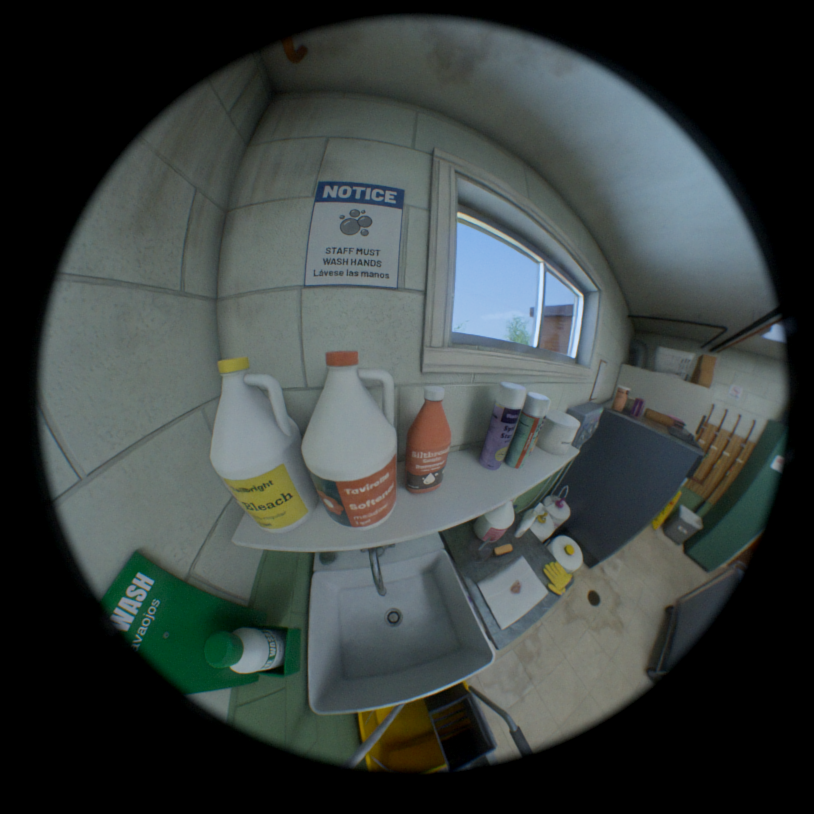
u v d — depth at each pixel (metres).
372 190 0.175
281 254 0.181
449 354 0.328
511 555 0.453
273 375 0.251
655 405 0.624
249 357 0.223
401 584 0.511
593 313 0.533
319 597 0.298
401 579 0.535
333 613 0.305
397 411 0.356
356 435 0.177
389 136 0.116
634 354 0.976
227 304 0.174
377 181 0.170
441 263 0.258
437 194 0.198
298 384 0.273
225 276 0.153
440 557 0.518
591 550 0.607
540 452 0.434
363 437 0.182
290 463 0.189
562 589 0.245
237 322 0.193
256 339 0.218
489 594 0.314
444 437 0.270
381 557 0.466
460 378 0.375
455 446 0.452
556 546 0.641
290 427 0.203
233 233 0.125
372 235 0.215
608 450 0.724
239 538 0.134
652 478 0.364
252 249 0.156
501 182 0.199
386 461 0.201
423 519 0.252
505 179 0.206
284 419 0.188
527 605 0.238
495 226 0.329
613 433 0.702
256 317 0.206
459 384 0.380
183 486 0.089
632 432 0.561
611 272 0.474
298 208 0.154
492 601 0.287
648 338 0.869
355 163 0.139
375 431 0.196
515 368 0.406
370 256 0.230
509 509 0.491
